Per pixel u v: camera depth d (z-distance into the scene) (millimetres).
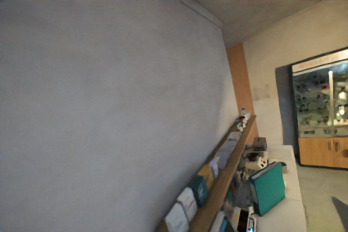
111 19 503
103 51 468
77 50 407
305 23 1895
